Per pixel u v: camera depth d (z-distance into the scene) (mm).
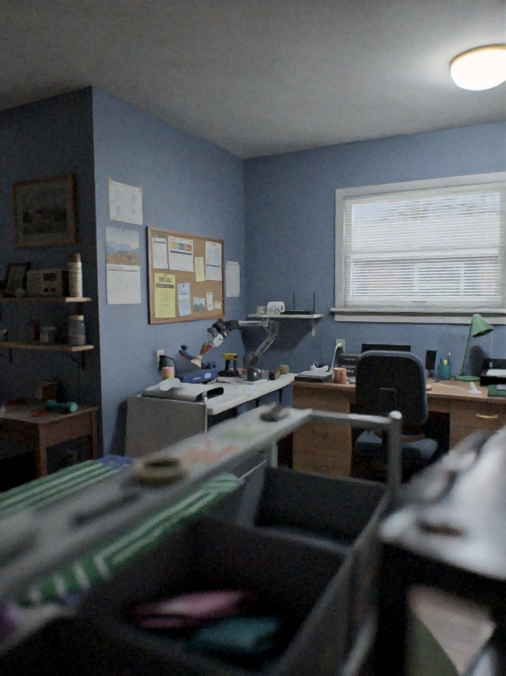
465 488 708
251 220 4116
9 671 740
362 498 1386
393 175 3566
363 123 3266
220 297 3825
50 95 2756
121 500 808
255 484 1449
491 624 978
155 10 1939
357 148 3670
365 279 3741
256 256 4119
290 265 3985
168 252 3237
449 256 3449
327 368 3763
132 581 975
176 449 1113
